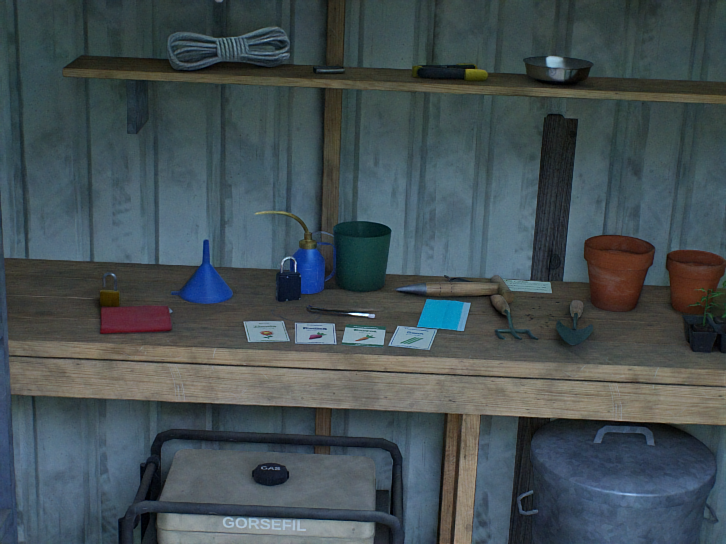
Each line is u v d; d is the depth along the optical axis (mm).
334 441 3041
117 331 2586
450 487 3094
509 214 3020
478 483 3242
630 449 2816
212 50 2749
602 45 2893
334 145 2927
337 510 2714
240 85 2936
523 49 2899
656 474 2717
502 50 2900
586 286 2983
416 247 3063
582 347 2616
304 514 2709
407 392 2560
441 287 2860
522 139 2963
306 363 2546
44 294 2791
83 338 2558
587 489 2689
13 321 2632
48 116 2967
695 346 2611
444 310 2779
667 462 2765
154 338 2573
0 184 3020
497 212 3019
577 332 2678
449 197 3010
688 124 2959
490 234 3036
